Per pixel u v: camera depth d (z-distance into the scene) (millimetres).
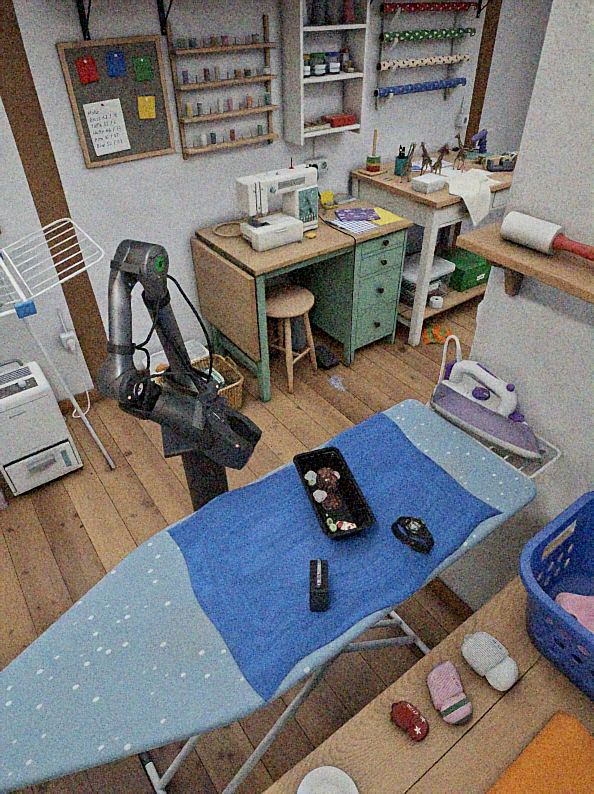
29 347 2326
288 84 2344
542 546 893
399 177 2769
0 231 1981
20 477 2106
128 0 1852
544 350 1093
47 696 742
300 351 3007
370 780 782
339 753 812
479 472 1075
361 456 1113
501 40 3037
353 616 835
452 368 1200
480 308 1274
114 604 855
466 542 943
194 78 2138
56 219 2109
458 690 842
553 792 750
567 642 827
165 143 2200
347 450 1127
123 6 1853
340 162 2817
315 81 2314
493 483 1051
